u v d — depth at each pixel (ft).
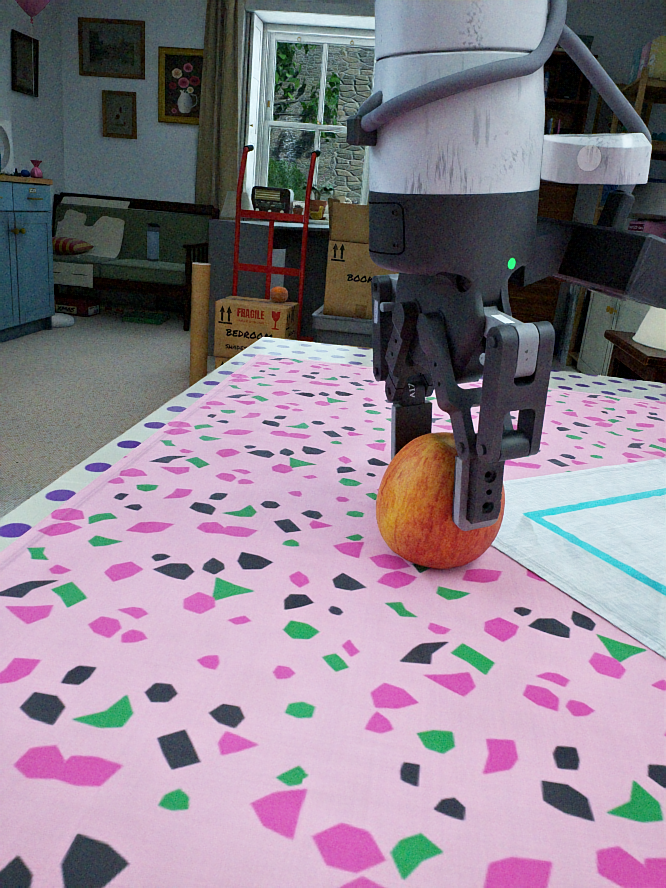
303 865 0.645
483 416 0.965
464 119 0.879
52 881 0.606
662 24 14.909
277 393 2.235
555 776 0.778
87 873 0.617
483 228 0.934
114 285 15.481
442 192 0.918
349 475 1.607
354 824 0.694
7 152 13.412
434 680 0.924
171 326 15.995
